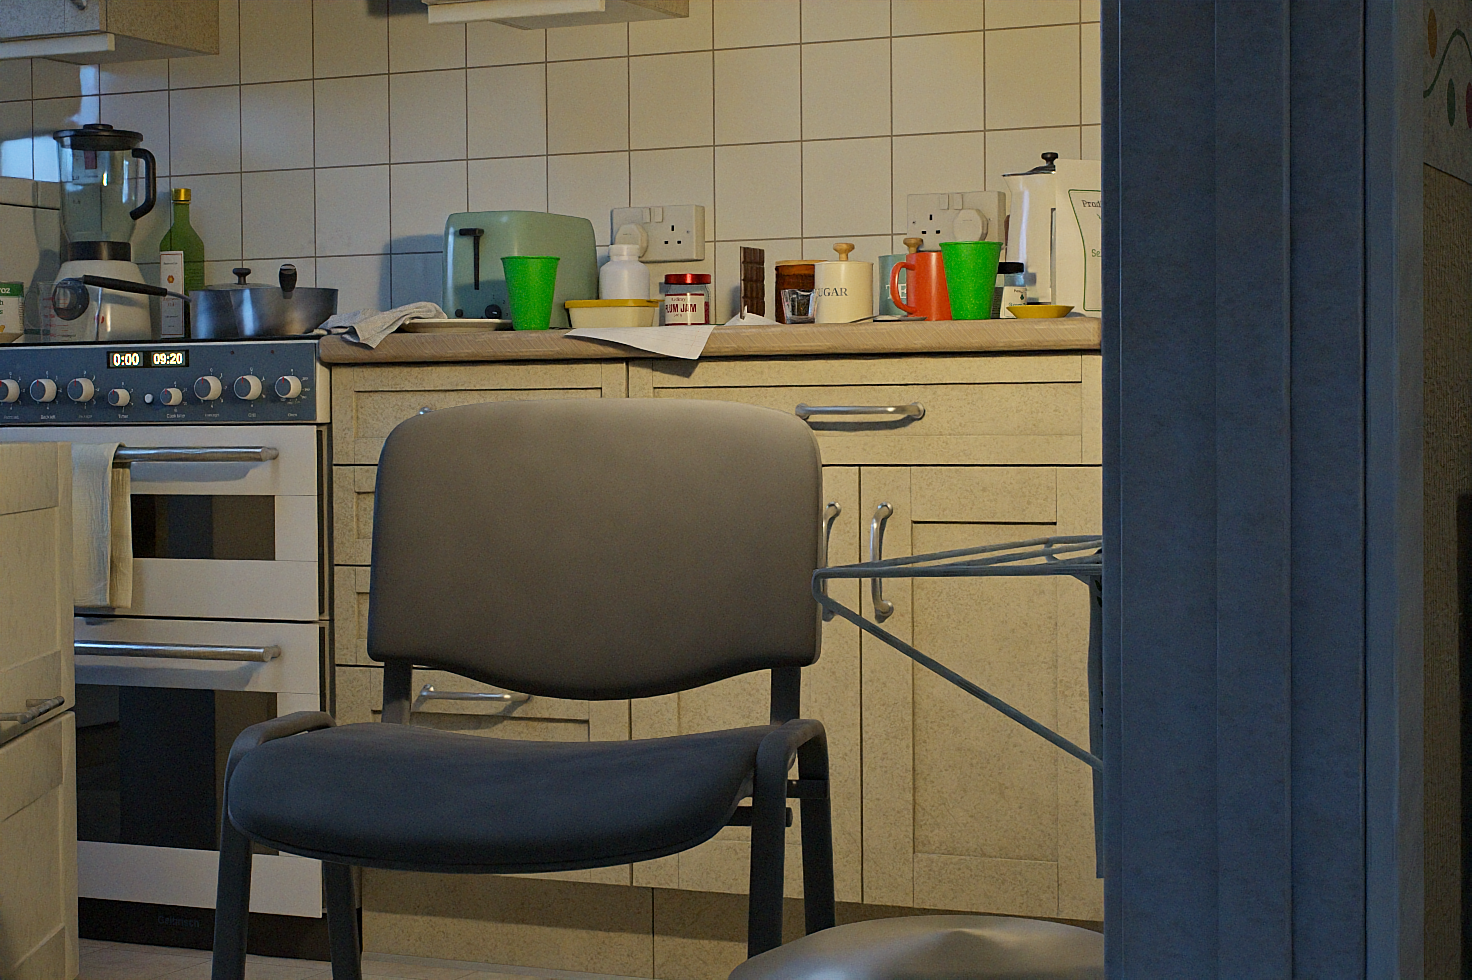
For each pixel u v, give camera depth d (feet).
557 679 8.955
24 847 11.232
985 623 10.989
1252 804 3.482
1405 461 3.488
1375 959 3.478
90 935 13.111
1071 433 10.808
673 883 11.611
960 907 11.044
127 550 12.578
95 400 12.777
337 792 7.679
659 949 11.890
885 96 13.105
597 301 12.887
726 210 13.491
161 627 12.632
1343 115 3.445
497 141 14.050
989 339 10.791
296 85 14.581
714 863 11.524
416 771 7.858
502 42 14.020
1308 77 3.463
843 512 11.218
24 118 15.389
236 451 12.180
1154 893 3.582
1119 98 3.576
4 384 12.916
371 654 9.019
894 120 13.088
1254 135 3.456
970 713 11.028
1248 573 3.475
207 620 12.693
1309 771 3.488
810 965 4.690
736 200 13.466
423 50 14.229
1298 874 3.498
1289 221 3.471
